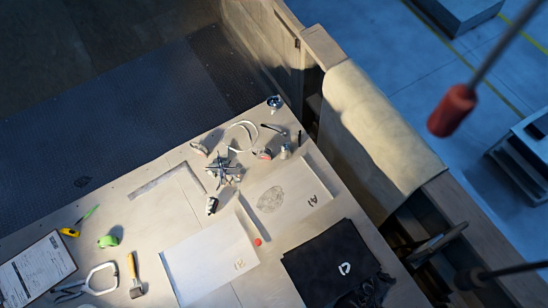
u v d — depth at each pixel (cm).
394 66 700.4
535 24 729.2
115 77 314.8
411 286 142.7
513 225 565.9
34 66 323.8
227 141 172.5
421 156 155.2
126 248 153.2
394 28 739.6
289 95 270.7
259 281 145.6
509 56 700.1
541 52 700.6
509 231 562.4
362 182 201.6
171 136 288.6
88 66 321.5
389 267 145.9
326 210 156.6
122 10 348.2
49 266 150.9
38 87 314.0
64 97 308.1
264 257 149.4
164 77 312.9
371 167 181.9
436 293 224.3
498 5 706.3
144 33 335.0
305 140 171.1
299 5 775.6
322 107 205.3
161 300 144.1
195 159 169.1
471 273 87.1
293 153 168.5
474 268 87.5
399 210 202.4
